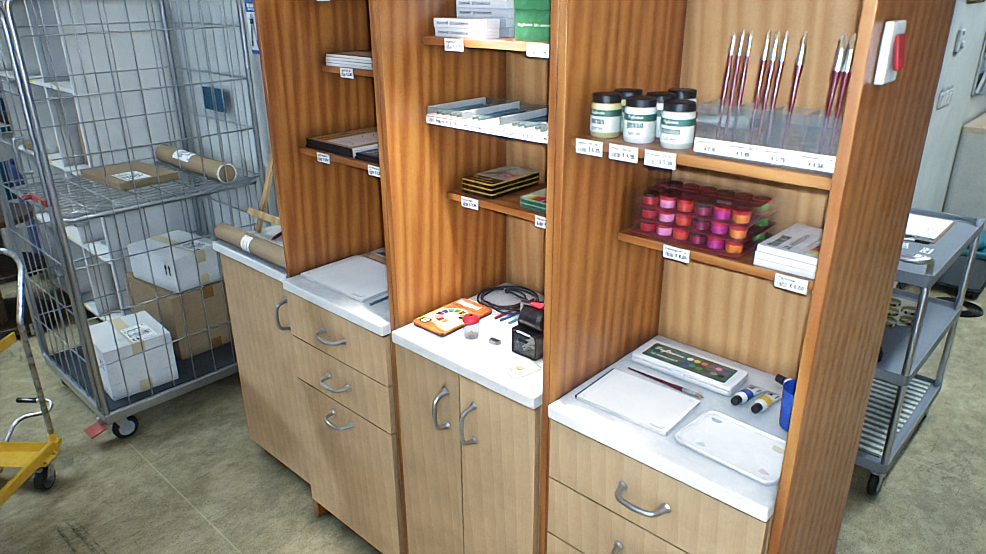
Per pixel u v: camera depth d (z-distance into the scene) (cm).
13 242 298.9
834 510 148.8
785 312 152.3
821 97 135.3
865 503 251.2
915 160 124.5
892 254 129.5
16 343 369.4
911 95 111.9
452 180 182.1
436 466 183.8
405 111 165.2
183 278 310.2
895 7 95.0
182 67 331.8
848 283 112.2
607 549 148.2
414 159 170.9
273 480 265.3
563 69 124.6
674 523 133.6
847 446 142.4
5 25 224.3
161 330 295.7
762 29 139.3
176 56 332.9
